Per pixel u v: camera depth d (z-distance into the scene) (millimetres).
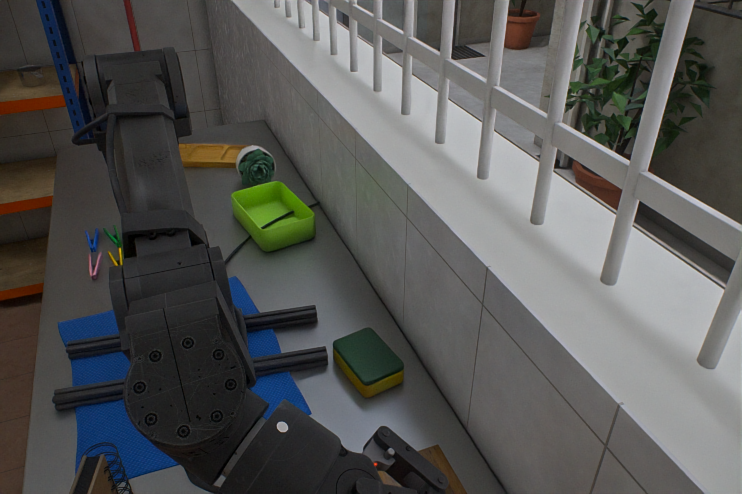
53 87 2033
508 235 678
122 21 2249
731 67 2387
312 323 935
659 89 490
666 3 2611
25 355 2095
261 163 1261
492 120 748
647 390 483
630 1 2794
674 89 2664
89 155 1454
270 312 923
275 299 985
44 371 851
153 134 482
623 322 553
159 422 291
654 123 506
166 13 2289
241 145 1462
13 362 2067
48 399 807
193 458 350
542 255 644
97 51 2270
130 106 496
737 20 2324
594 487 526
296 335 912
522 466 644
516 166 825
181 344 307
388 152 865
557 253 647
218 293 342
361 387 801
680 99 2645
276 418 356
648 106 502
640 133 516
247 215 1116
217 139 1531
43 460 726
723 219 462
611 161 561
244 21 1626
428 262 772
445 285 737
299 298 987
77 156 1450
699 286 597
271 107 1520
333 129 1049
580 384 514
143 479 704
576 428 534
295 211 1200
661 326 548
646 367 505
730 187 2501
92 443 746
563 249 654
